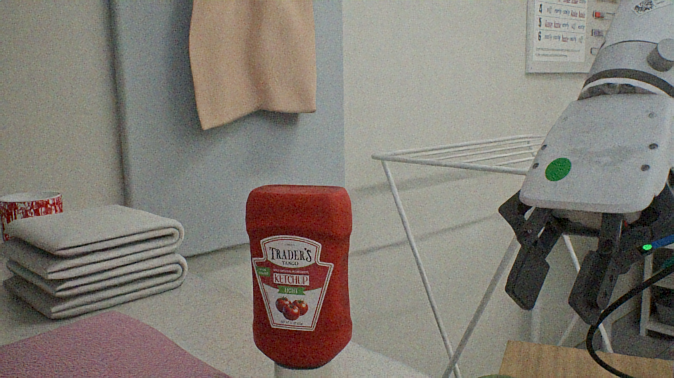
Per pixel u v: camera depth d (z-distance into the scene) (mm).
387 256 1648
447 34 1713
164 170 1144
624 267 404
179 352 560
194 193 1192
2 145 982
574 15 2149
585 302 392
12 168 996
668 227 386
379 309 1651
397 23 1571
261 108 1238
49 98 1022
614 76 460
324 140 1405
